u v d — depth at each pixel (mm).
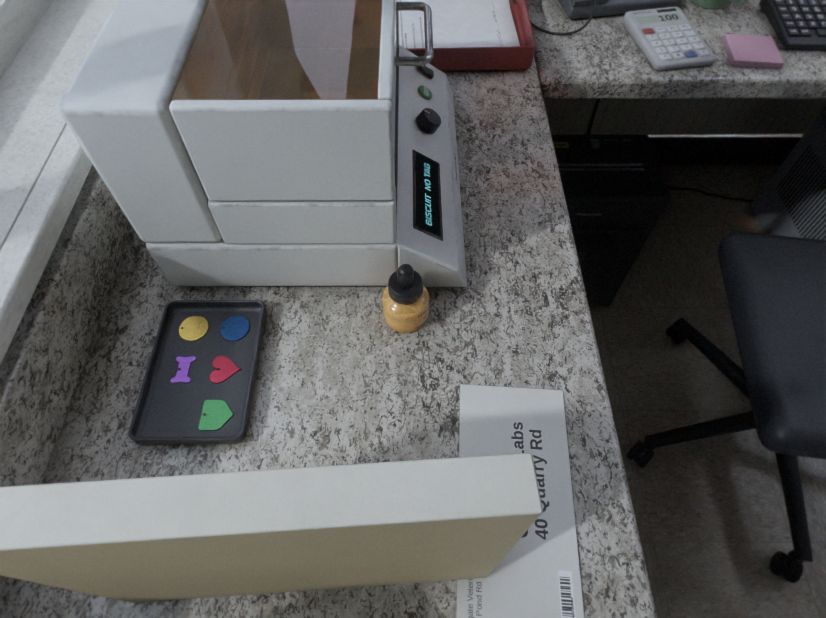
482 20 922
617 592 457
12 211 505
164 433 529
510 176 728
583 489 503
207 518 260
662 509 1222
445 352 582
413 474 270
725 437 1314
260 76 440
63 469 513
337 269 588
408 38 896
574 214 1193
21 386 478
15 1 640
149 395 549
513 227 679
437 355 580
